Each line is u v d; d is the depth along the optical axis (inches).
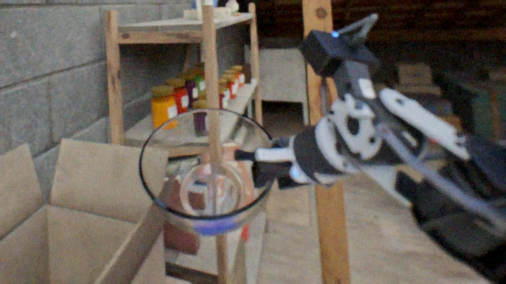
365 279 57.80
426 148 10.23
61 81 34.87
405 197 10.33
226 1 117.89
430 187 9.97
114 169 25.10
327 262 31.99
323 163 11.82
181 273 38.99
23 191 24.66
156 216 18.91
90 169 25.80
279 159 13.02
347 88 11.90
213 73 36.20
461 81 125.15
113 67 40.93
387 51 179.72
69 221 25.03
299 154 12.82
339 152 11.55
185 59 70.08
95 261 24.11
